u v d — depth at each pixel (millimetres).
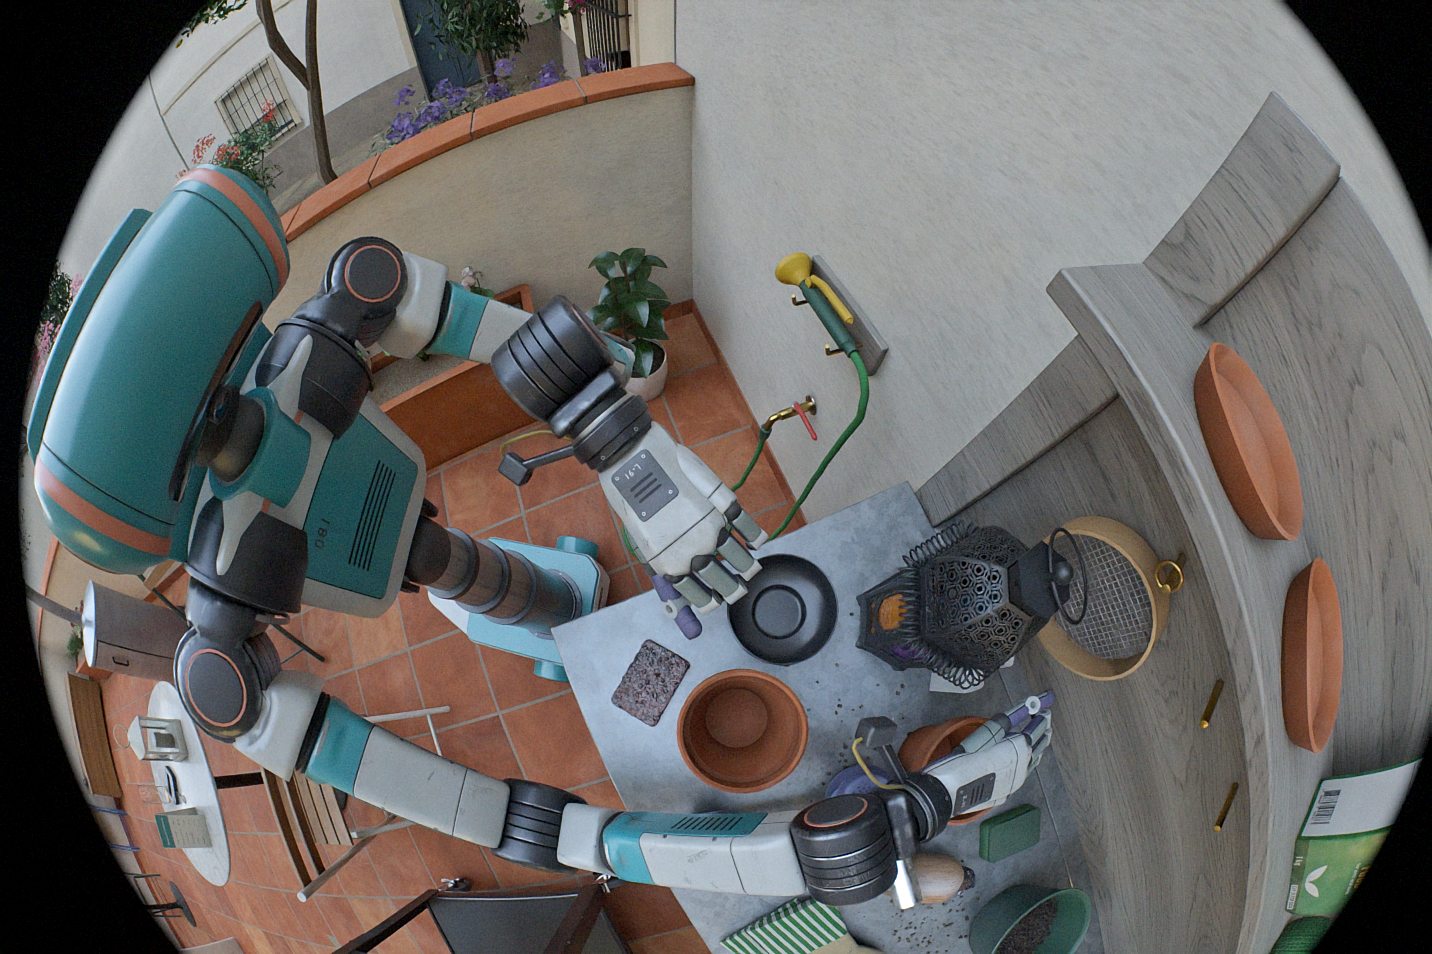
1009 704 525
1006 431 414
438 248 966
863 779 414
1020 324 420
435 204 840
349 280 267
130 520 61
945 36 277
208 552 158
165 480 89
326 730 218
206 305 96
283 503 228
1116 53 144
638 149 1005
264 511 208
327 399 260
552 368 273
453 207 882
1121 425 303
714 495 313
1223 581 127
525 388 272
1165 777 284
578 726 1216
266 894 574
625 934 947
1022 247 367
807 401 1055
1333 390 95
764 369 1278
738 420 1624
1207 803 215
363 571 351
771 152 726
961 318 507
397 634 1236
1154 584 267
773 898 415
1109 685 377
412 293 341
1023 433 391
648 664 512
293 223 596
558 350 270
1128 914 297
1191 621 259
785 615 549
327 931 630
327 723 222
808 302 734
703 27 662
